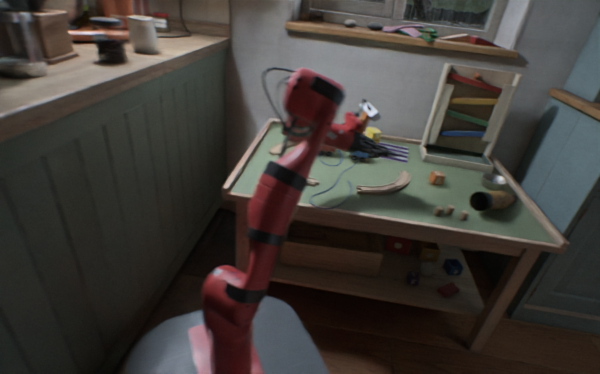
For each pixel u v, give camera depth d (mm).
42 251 671
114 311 955
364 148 1042
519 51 1367
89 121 737
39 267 669
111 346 968
